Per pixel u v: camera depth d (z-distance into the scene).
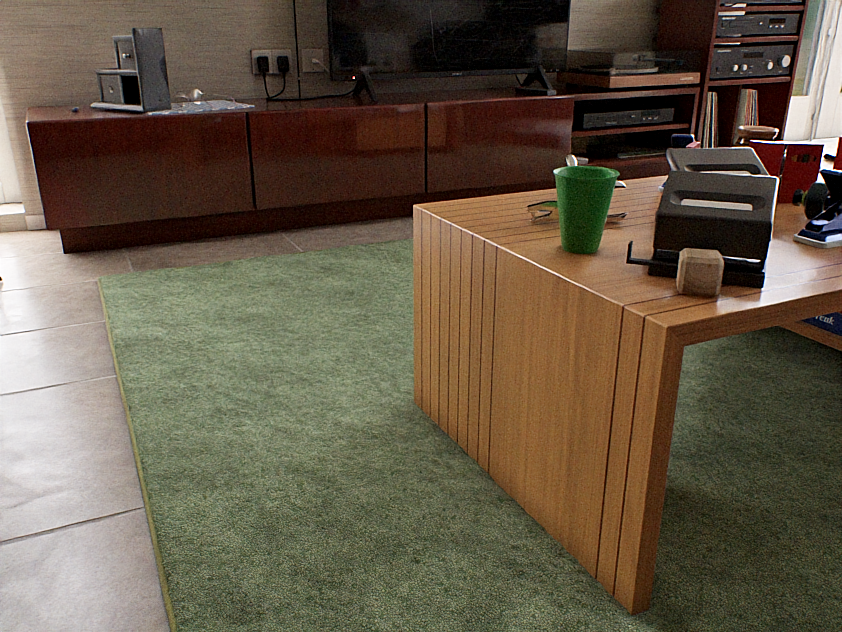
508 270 1.046
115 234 2.381
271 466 1.212
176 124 2.260
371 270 2.149
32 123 2.110
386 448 1.257
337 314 1.835
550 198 1.330
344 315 1.823
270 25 2.698
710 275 0.851
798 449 1.262
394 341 1.683
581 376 0.933
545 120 2.772
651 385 0.820
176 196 2.329
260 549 1.026
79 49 2.485
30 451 1.286
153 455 1.248
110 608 0.947
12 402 1.448
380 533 1.056
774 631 0.899
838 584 0.971
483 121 2.671
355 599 0.940
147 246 2.417
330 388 1.468
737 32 3.082
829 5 4.016
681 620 0.907
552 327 0.972
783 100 3.320
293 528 1.066
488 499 1.132
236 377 1.512
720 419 1.352
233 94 2.724
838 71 4.200
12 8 2.377
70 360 1.622
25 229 2.596
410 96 2.784
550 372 0.993
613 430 0.893
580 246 1.014
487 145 2.709
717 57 3.083
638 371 0.835
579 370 0.934
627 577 0.916
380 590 0.953
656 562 1.001
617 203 1.292
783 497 1.138
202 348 1.647
